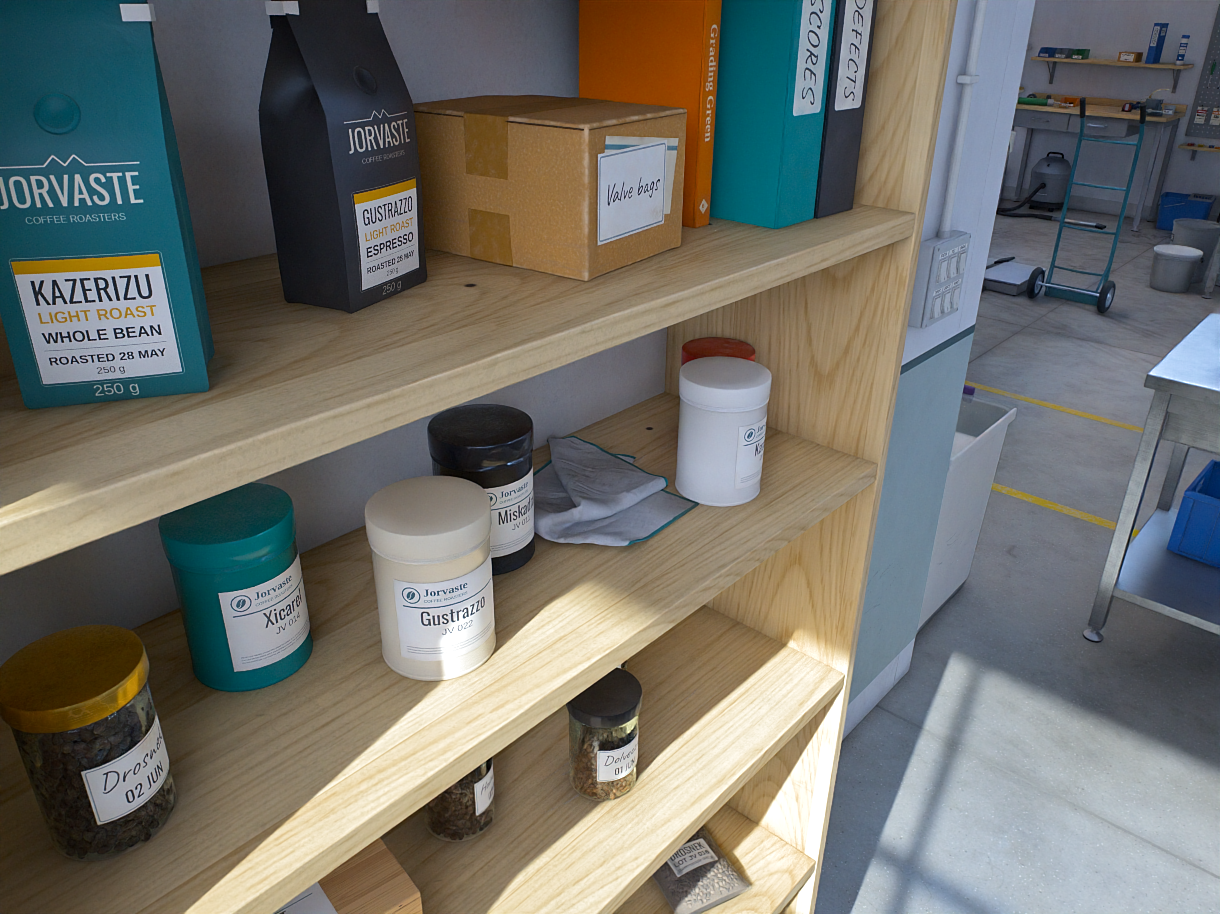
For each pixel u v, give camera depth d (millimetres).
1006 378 4783
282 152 644
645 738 1167
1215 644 2842
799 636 1317
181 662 791
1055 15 8182
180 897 587
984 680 2681
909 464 2209
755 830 1492
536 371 637
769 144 903
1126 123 7587
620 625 845
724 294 780
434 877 981
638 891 1388
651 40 887
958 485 2661
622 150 745
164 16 701
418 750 704
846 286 1093
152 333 516
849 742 2454
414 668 770
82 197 478
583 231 737
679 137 811
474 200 788
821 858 1452
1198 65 7614
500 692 763
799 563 1274
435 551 719
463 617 758
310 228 659
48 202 475
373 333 638
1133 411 4427
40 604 764
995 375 4818
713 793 1089
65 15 469
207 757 694
